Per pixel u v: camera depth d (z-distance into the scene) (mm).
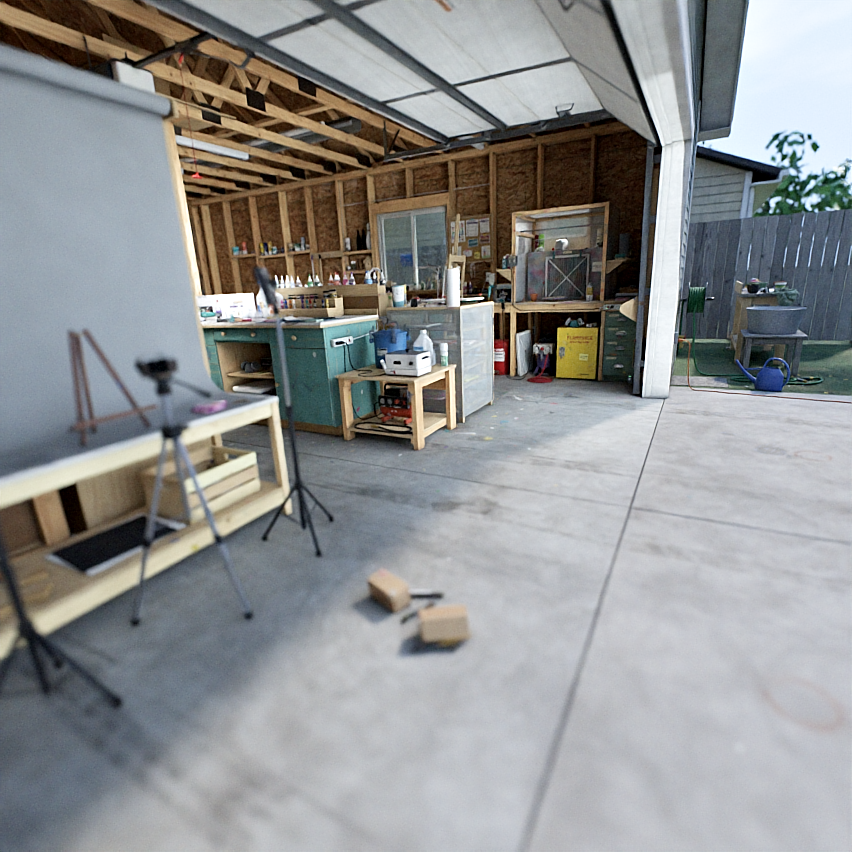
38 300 1850
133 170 2108
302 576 1969
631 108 3270
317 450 3482
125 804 1118
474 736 1243
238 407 2181
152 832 1057
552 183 5889
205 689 1431
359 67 3108
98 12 4317
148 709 1371
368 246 7215
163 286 2272
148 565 1873
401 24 2600
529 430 3707
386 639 1597
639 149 5373
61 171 1877
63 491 2212
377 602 1786
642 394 4494
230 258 8596
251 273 8639
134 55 3475
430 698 1363
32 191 1803
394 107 3852
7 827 1081
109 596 1754
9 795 1151
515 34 2743
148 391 2230
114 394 2110
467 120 4235
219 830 1054
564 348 5366
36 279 1837
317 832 1041
